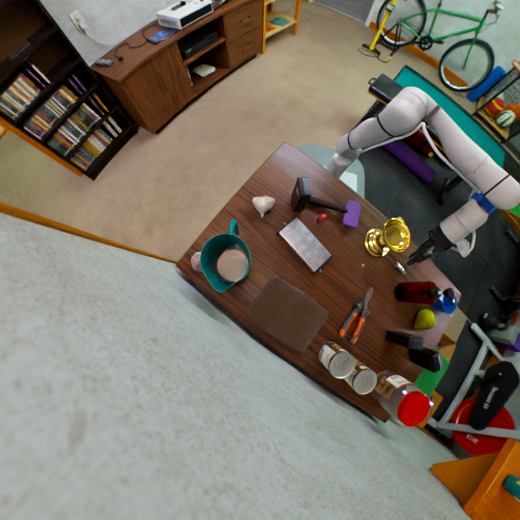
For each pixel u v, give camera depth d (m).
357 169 1.077
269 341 0.571
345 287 0.591
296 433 0.225
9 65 0.511
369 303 0.583
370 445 0.316
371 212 0.626
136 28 0.939
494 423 0.730
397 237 0.517
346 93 1.534
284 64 1.596
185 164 1.420
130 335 0.190
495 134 1.514
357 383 0.449
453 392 1.127
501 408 0.727
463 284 1.258
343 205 0.629
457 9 1.063
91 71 0.833
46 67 0.703
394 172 1.399
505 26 0.910
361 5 1.885
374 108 1.243
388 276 0.594
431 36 1.418
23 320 0.096
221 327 0.463
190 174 1.406
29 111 0.699
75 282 0.182
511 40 0.951
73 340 0.123
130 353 0.166
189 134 1.463
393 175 1.395
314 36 1.695
